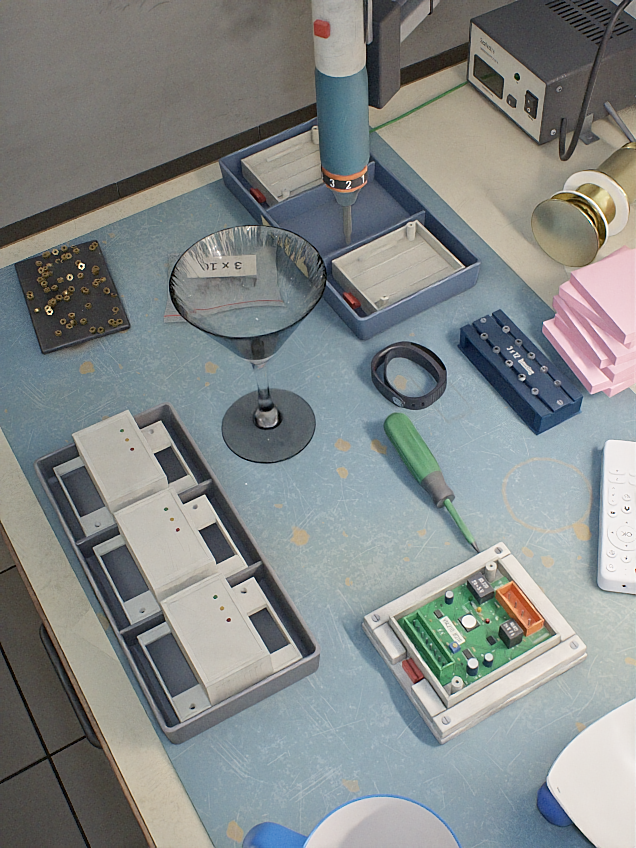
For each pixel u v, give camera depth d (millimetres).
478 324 929
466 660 751
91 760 1681
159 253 1032
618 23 1082
